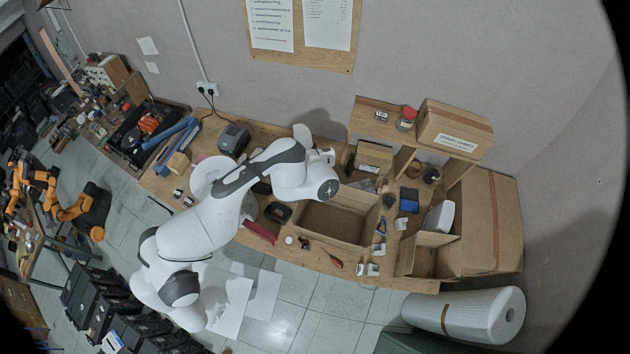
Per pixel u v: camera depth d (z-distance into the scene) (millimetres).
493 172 908
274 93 1188
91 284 861
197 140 1347
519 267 515
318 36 812
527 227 622
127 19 1072
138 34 1163
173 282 304
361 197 877
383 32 704
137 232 1666
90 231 1420
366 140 1211
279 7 763
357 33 741
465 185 888
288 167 488
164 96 1697
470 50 586
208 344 1032
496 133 773
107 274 1199
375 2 626
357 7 659
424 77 770
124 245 1552
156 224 1745
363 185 1075
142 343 716
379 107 964
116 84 1373
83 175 2105
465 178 915
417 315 919
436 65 705
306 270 1494
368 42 762
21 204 819
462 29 548
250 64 1078
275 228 959
